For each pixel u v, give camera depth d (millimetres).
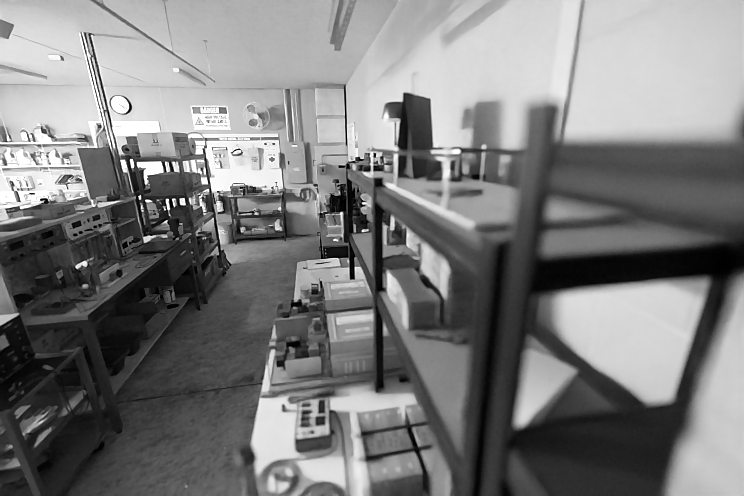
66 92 5425
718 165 188
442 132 1753
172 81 5181
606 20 778
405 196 967
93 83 3030
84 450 1929
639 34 705
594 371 880
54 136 5345
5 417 1435
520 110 1107
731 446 207
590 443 431
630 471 394
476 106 1388
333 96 5657
